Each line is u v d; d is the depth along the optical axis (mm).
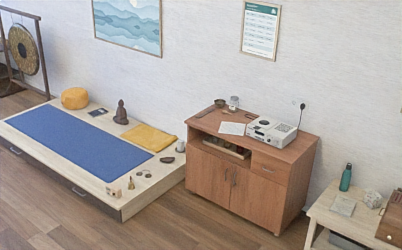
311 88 3237
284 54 3273
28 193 3854
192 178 3756
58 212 3635
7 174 4107
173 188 3984
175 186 4012
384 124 2971
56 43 5245
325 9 2927
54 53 5362
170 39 3981
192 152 3622
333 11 2896
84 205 3729
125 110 4629
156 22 4000
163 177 3803
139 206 3661
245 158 3429
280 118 3529
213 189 3633
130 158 4056
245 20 3369
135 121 4732
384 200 3125
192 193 3916
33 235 3375
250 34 3390
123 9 4221
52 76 5608
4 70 6025
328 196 3160
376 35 2772
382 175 3129
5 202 3729
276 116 3547
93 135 4427
